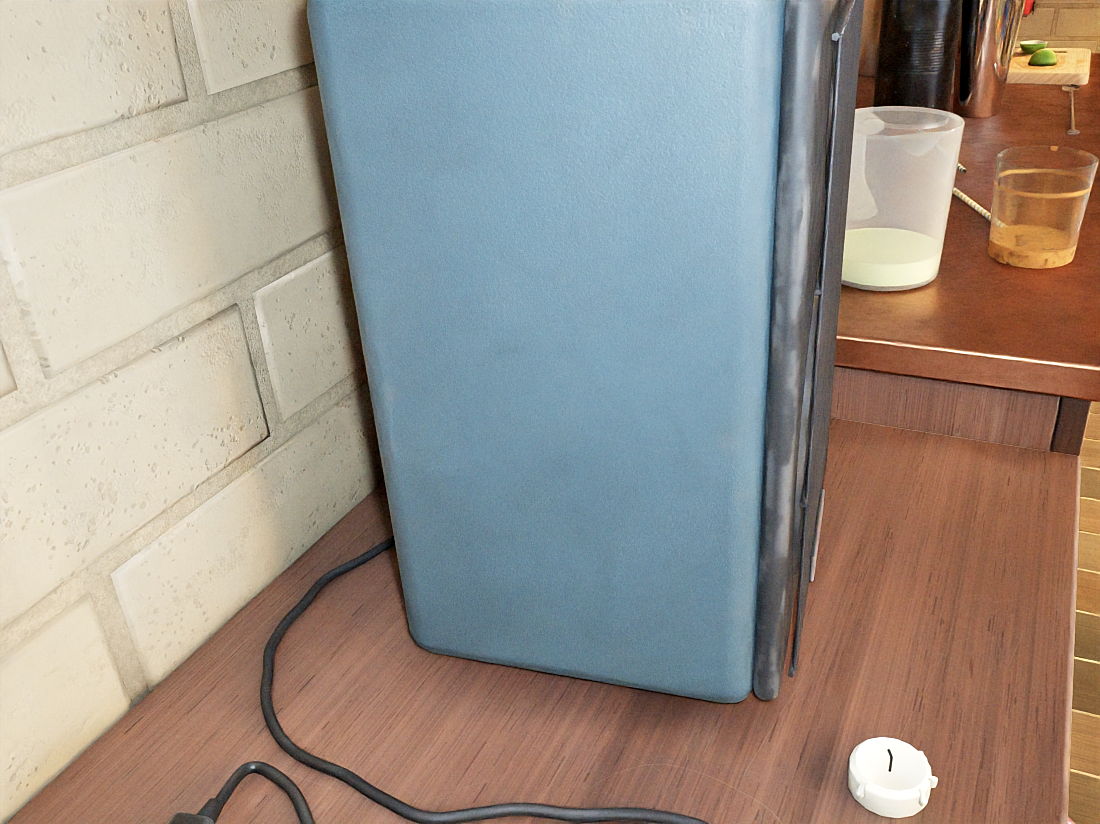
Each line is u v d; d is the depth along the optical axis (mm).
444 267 446
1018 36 3522
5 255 462
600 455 469
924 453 752
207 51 549
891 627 588
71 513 515
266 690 566
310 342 669
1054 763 495
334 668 587
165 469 569
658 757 514
